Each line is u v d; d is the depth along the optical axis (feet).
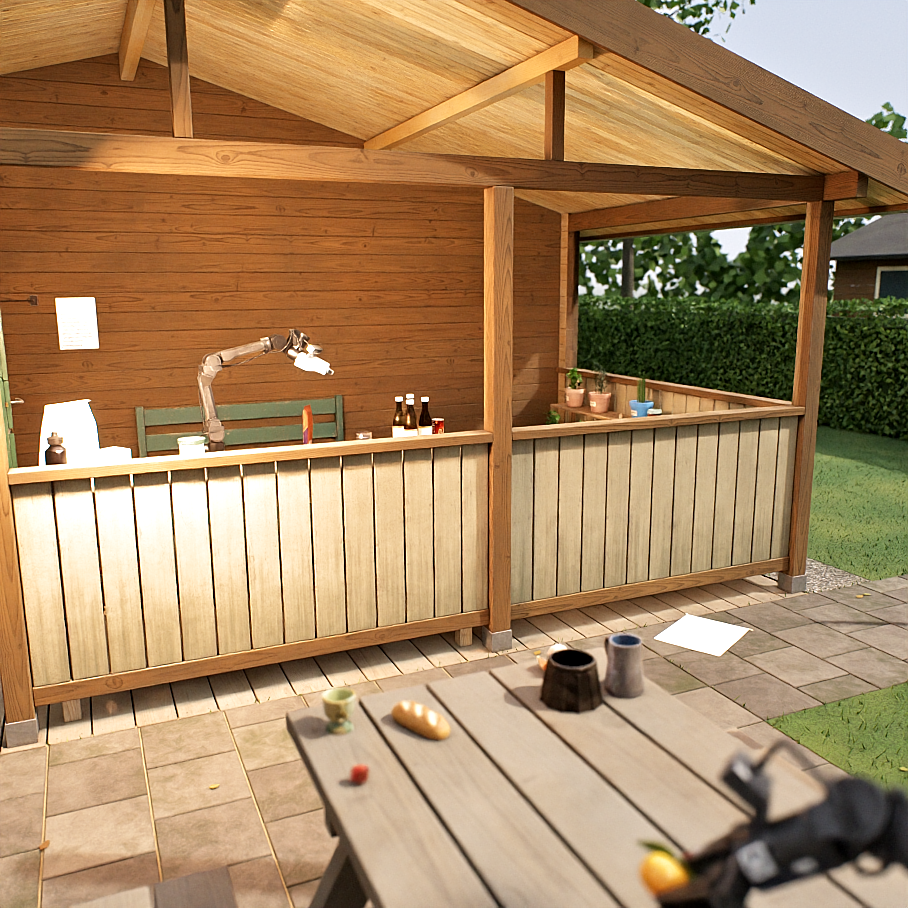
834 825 2.452
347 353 18.517
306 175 9.861
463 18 10.760
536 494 12.002
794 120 11.680
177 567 10.156
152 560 10.011
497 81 12.235
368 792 4.568
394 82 13.798
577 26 10.133
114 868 7.610
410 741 5.076
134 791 8.772
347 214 17.978
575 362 20.897
